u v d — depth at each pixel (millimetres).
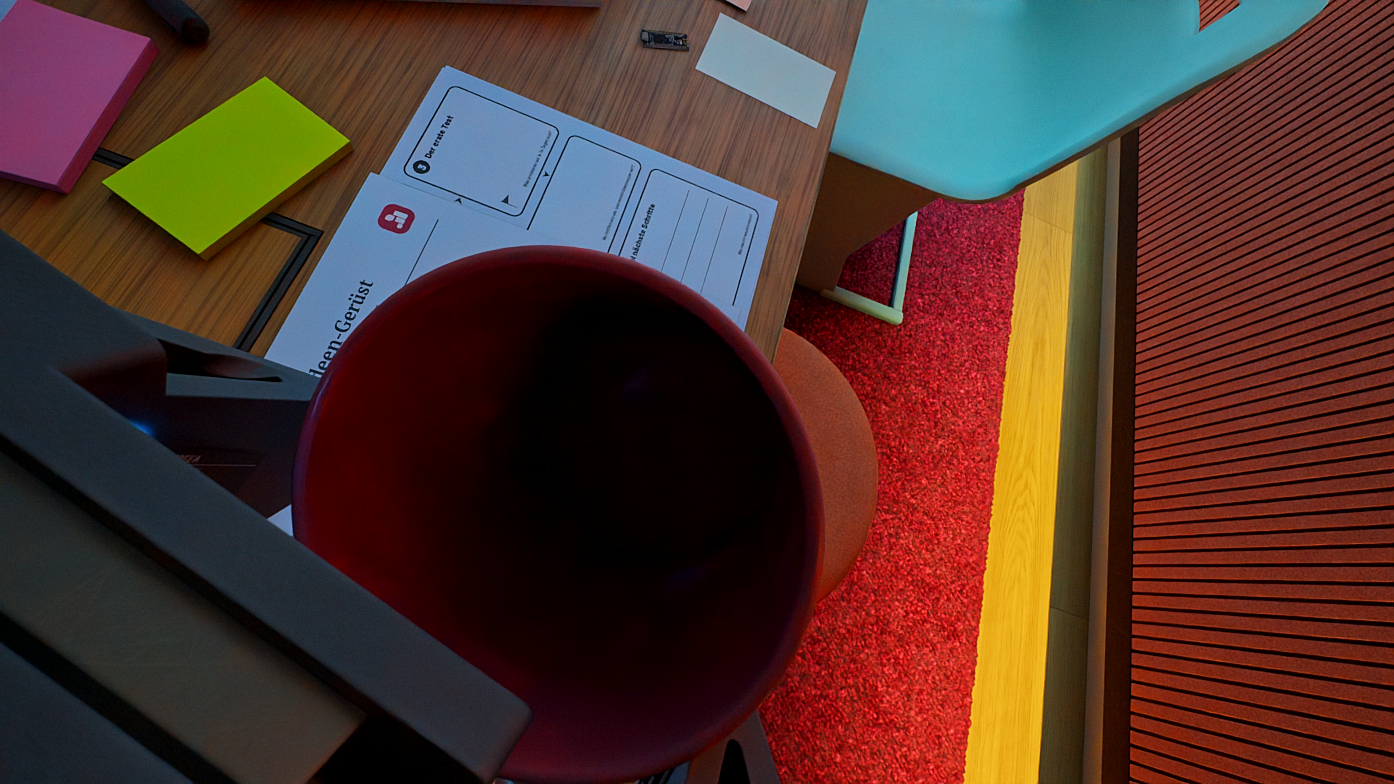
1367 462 852
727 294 454
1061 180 1722
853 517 727
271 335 363
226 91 400
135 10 400
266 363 90
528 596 129
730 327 74
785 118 521
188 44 403
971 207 1576
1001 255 1555
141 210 356
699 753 80
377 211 401
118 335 59
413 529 109
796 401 751
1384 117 989
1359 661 792
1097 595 1320
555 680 106
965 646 1209
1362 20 1082
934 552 1253
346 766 51
